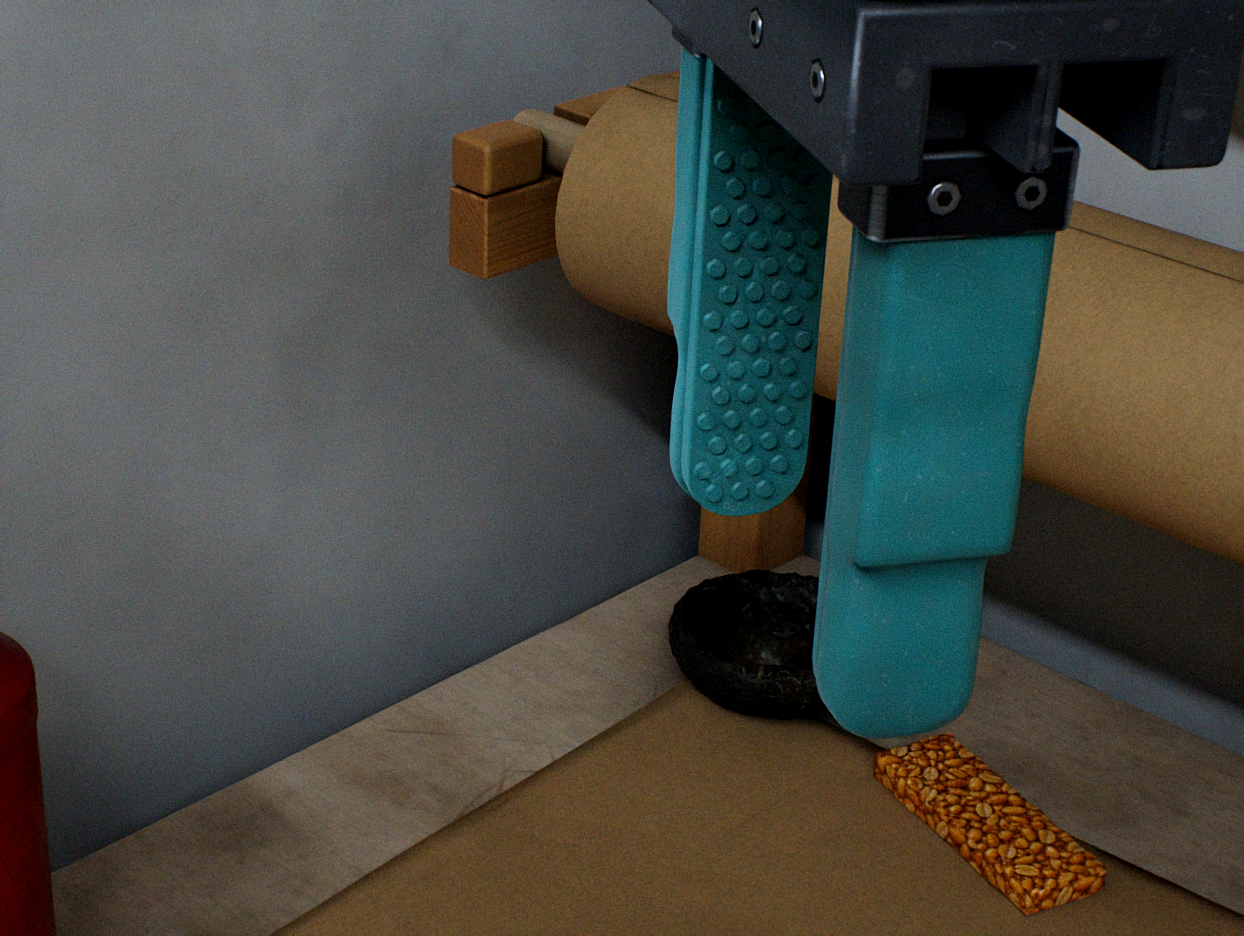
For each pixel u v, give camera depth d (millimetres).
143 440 993
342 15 994
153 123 939
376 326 1075
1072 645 1166
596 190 940
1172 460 782
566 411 1200
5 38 874
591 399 1212
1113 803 1047
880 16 238
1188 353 777
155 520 1014
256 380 1030
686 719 1095
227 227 987
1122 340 792
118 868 972
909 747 1055
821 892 977
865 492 282
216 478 1032
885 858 1001
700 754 1068
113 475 987
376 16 1009
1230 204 1028
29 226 911
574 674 1127
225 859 981
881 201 262
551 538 1228
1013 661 1156
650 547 1297
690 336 347
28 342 930
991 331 275
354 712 1157
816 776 1056
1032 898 961
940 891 982
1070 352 802
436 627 1182
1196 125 254
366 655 1149
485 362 1140
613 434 1237
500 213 989
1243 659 1097
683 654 1078
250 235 998
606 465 1241
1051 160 265
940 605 296
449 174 1076
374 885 968
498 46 1071
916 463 281
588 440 1222
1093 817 1036
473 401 1143
